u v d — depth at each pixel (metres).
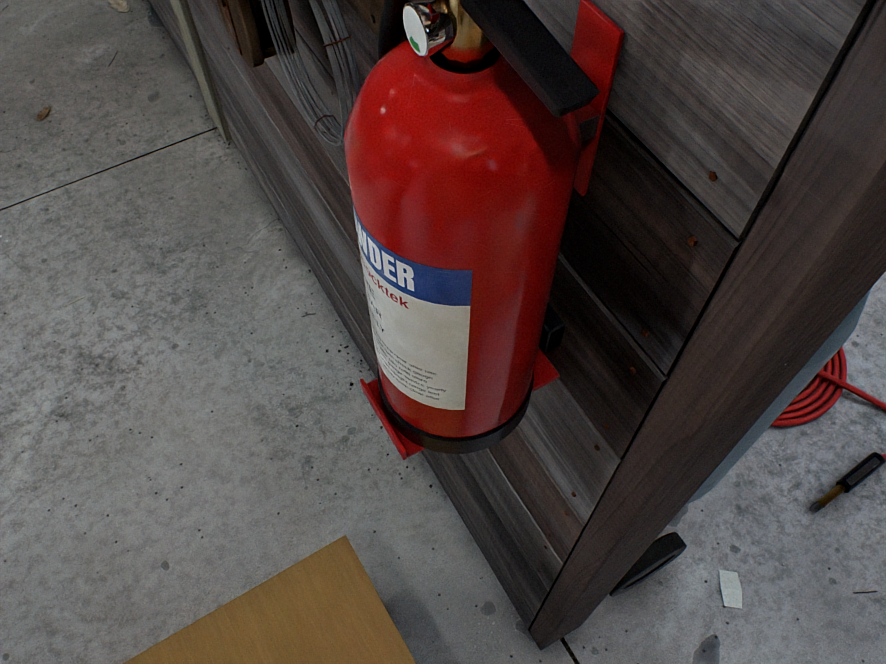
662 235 0.494
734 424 0.615
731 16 0.361
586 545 0.923
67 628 1.516
